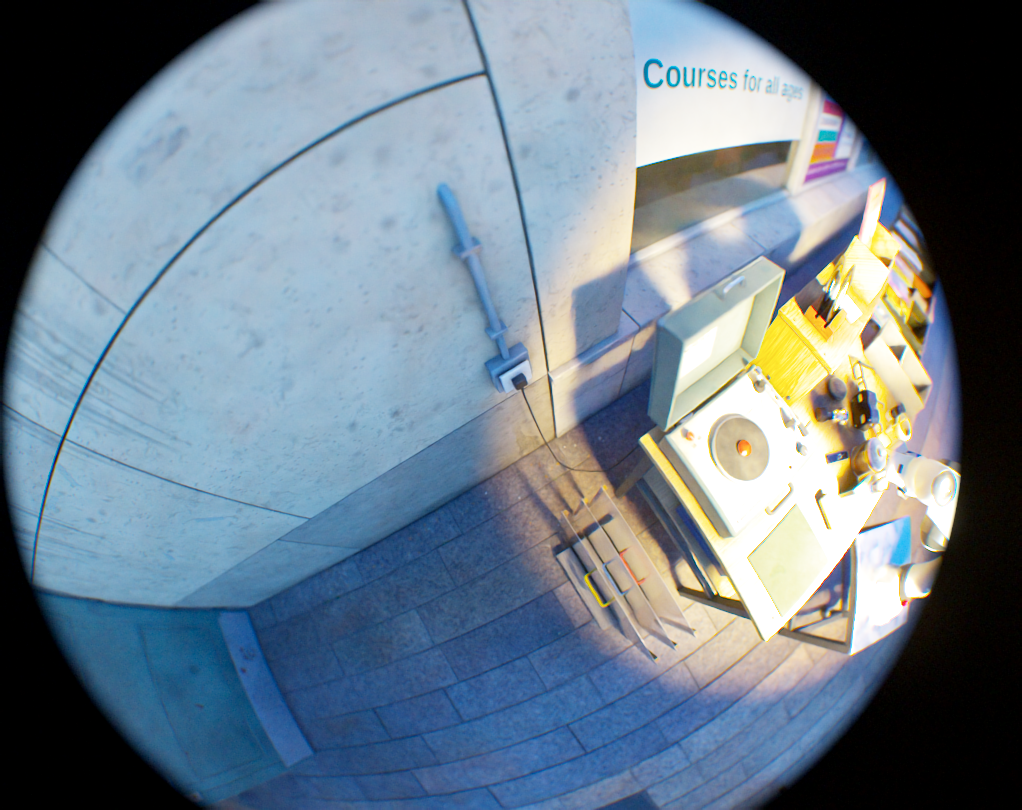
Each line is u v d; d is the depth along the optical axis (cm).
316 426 70.7
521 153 40.8
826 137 72.8
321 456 80.6
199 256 29.9
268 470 73.3
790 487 57.4
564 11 19.3
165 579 85.0
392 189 38.0
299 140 25.9
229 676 112.8
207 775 50.7
